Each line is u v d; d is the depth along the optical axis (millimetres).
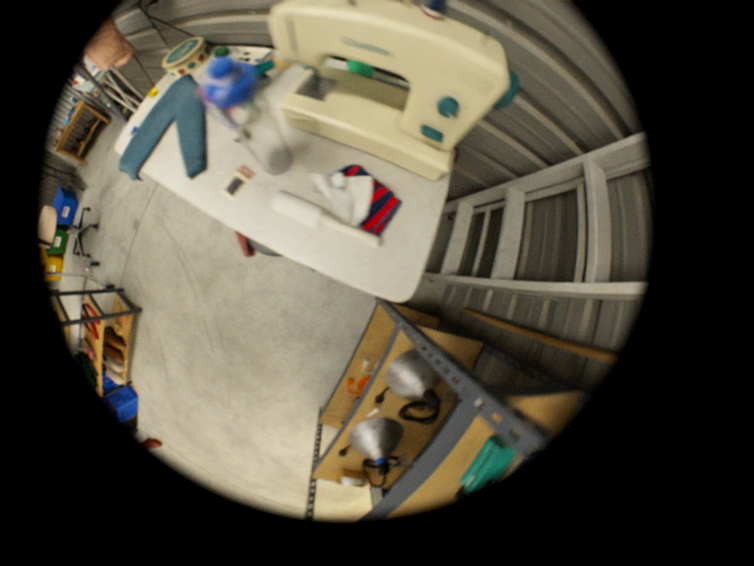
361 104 379
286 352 959
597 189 247
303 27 210
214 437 720
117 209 1091
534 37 220
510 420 110
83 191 1103
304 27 210
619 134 216
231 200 399
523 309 481
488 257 807
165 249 1053
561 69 233
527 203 654
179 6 357
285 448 758
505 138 530
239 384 878
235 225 389
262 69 423
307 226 395
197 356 899
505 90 182
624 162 189
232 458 672
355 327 1013
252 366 920
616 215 238
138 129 413
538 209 578
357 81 396
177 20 440
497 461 102
